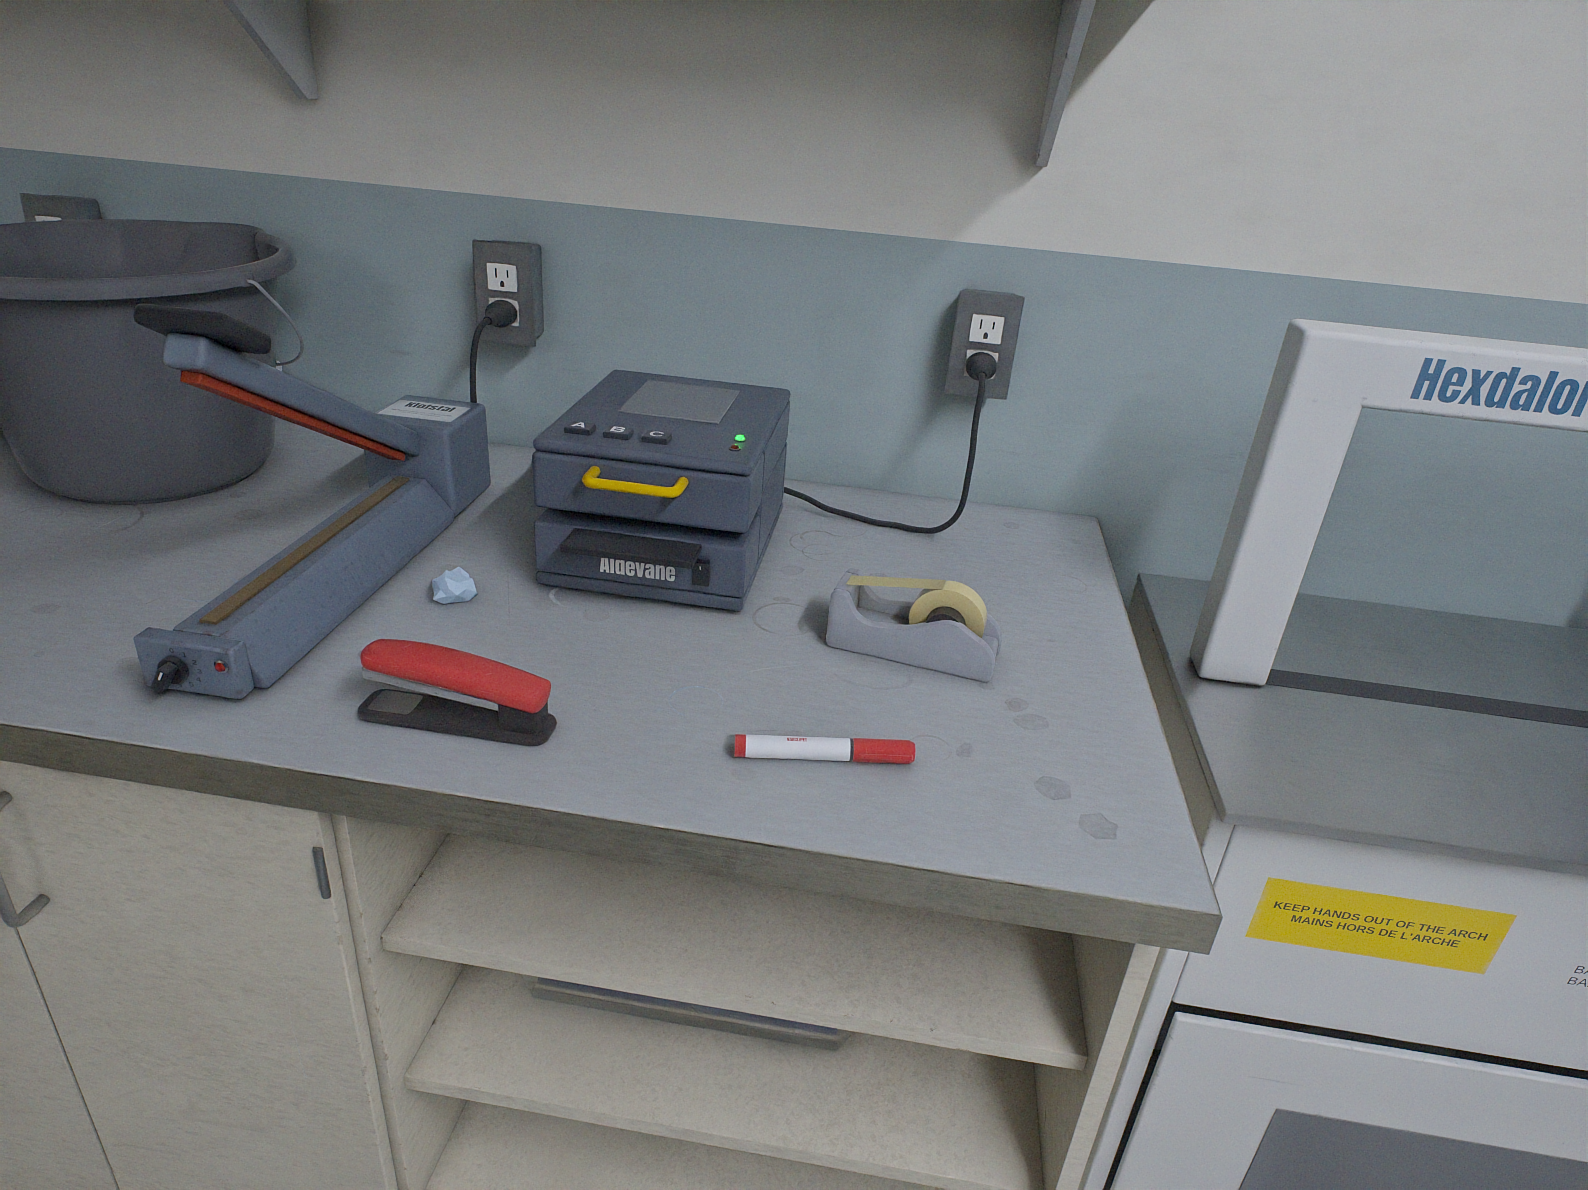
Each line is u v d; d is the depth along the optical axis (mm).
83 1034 937
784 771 747
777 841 680
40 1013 931
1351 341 825
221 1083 940
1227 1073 949
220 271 975
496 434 1298
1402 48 974
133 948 868
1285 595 933
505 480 1194
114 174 1214
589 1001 1048
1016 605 1008
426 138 1143
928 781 749
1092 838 706
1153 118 1031
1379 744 908
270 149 1174
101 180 1220
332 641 858
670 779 729
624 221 1153
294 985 859
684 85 1080
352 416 908
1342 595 1233
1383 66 983
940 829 703
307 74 1113
